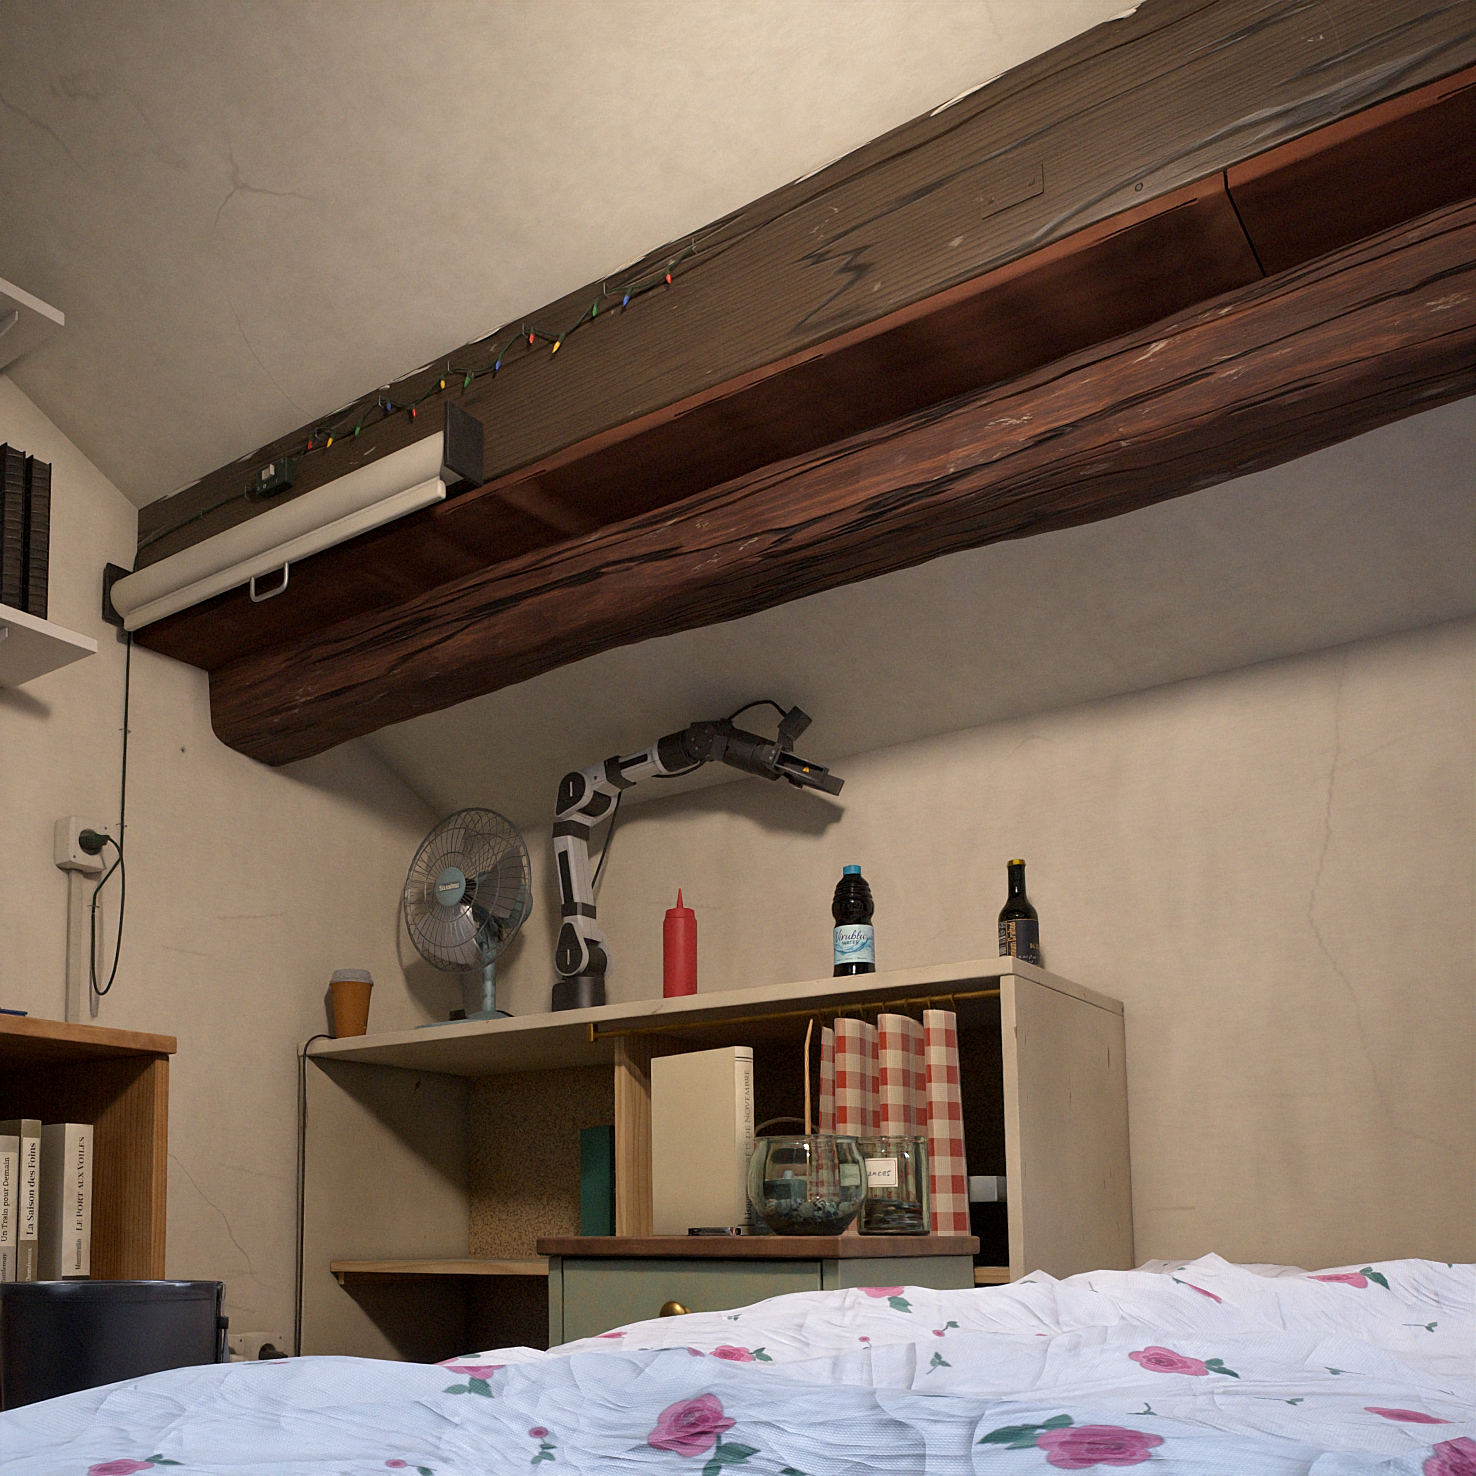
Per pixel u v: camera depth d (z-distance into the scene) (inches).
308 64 64.37
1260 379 56.56
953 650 84.13
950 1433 14.81
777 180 63.38
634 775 96.15
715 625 87.36
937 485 64.87
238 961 96.03
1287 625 76.55
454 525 75.99
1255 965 78.19
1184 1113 79.91
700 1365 17.24
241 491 85.40
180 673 93.66
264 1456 16.34
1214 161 52.11
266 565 80.07
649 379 67.36
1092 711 84.59
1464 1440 12.39
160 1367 36.15
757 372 63.48
